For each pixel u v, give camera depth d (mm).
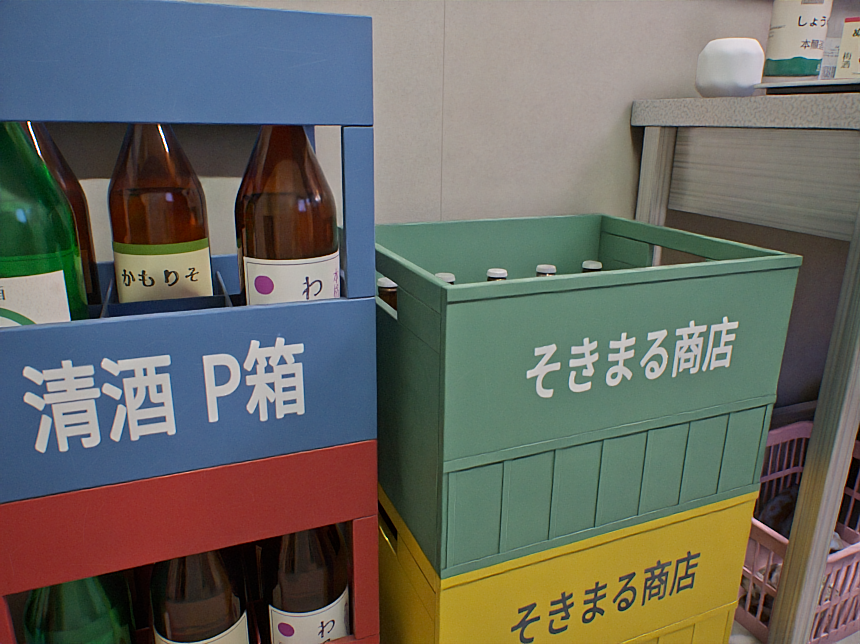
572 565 730
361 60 584
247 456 649
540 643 745
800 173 839
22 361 548
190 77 536
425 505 676
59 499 591
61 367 561
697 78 972
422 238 931
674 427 734
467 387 605
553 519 696
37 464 575
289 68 563
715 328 714
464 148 971
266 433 650
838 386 783
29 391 556
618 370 674
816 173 818
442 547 647
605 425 690
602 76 1025
